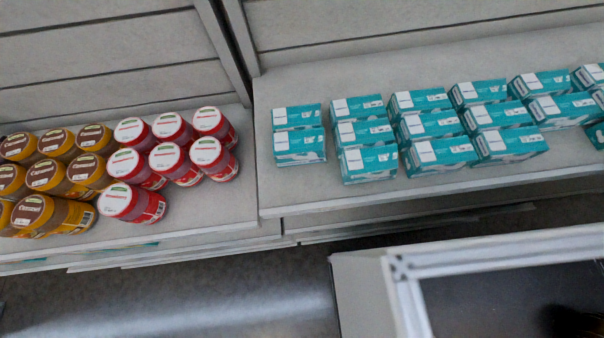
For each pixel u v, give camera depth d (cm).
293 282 146.6
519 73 45.1
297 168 40.1
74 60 42.2
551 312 75.3
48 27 36.9
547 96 36.7
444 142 34.7
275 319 139.5
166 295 148.0
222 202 49.0
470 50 48.0
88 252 74.1
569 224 150.1
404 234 153.7
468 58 47.3
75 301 149.9
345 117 37.5
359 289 31.2
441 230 153.3
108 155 47.2
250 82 57.9
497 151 33.7
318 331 135.9
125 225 48.3
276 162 37.9
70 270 112.7
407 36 46.4
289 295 143.9
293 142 36.2
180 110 58.9
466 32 47.3
